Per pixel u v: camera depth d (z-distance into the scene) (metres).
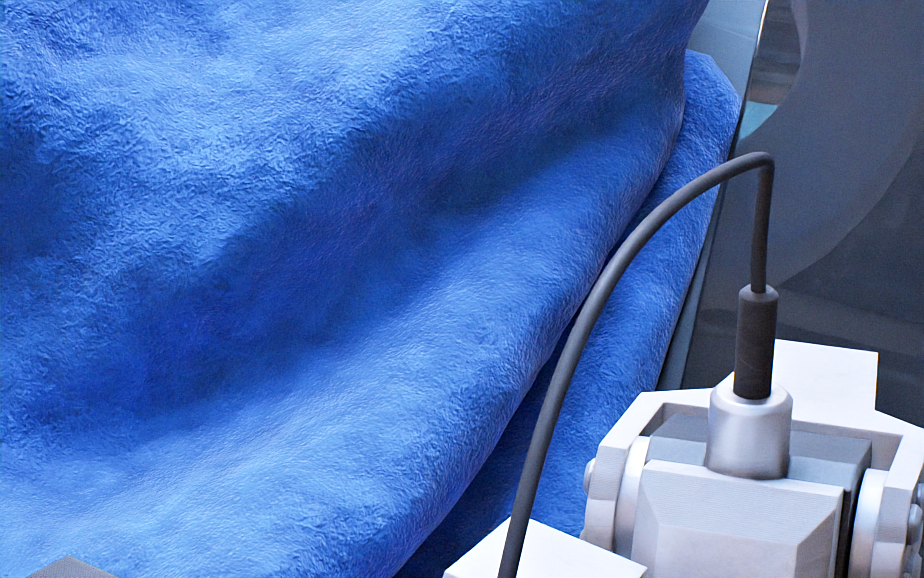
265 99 0.488
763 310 0.342
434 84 0.486
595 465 0.361
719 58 0.540
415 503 0.459
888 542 0.350
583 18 0.492
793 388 0.399
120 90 0.481
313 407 0.477
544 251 0.491
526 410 0.498
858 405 0.393
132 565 0.448
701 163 0.522
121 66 0.487
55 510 0.468
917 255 0.520
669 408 0.387
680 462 0.355
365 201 0.487
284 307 0.487
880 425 0.383
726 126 0.529
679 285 0.510
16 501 0.470
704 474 0.349
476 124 0.491
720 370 0.510
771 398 0.347
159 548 0.449
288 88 0.488
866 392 0.400
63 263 0.478
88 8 0.489
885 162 0.528
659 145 0.509
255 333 0.487
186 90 0.487
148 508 0.461
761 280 0.341
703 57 0.535
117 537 0.454
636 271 0.508
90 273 0.477
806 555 0.341
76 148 0.475
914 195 0.525
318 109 0.484
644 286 0.506
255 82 0.491
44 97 0.475
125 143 0.477
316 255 0.486
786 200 0.525
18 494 0.472
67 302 0.478
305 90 0.487
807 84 0.536
